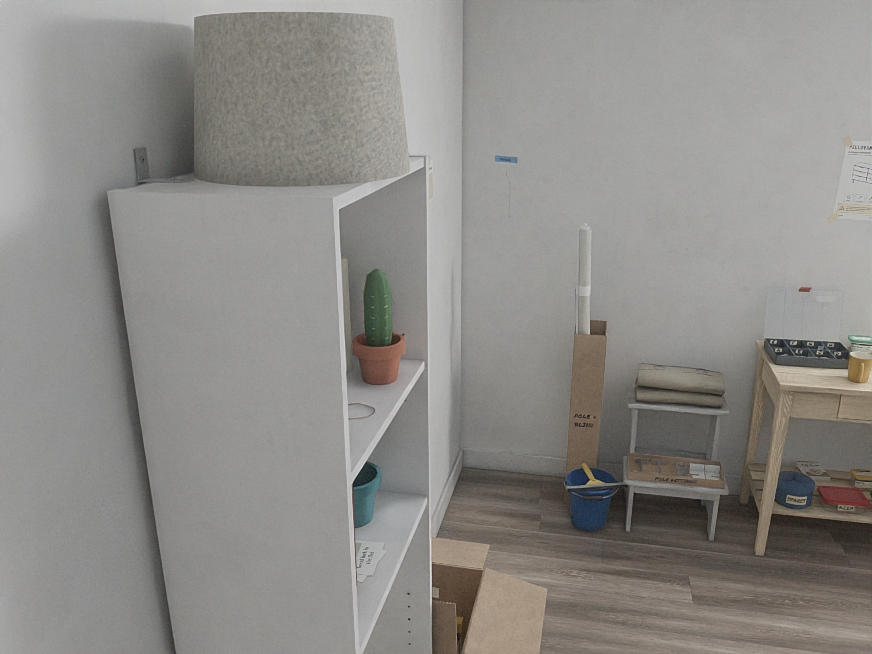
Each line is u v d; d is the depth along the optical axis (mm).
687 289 3095
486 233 3202
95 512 914
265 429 927
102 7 864
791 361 2796
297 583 995
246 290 871
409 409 1379
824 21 2682
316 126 899
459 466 3480
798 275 2983
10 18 731
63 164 820
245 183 916
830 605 2625
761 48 2754
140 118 951
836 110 2766
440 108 2655
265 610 1023
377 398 1183
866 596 2668
